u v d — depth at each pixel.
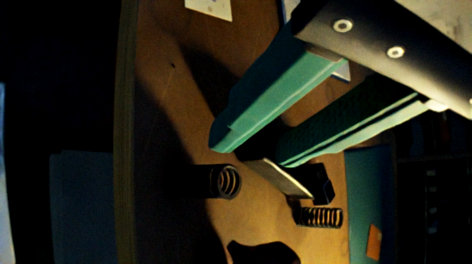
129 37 0.269
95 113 1.096
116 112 0.273
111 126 1.073
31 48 0.928
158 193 0.262
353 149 0.587
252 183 0.353
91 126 1.076
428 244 1.860
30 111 0.915
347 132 0.128
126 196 0.251
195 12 0.318
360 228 0.583
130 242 0.243
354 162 0.584
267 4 0.423
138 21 0.265
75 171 0.765
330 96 0.535
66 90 1.019
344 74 0.579
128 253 0.245
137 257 0.238
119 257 0.256
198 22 0.320
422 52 0.061
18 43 0.892
